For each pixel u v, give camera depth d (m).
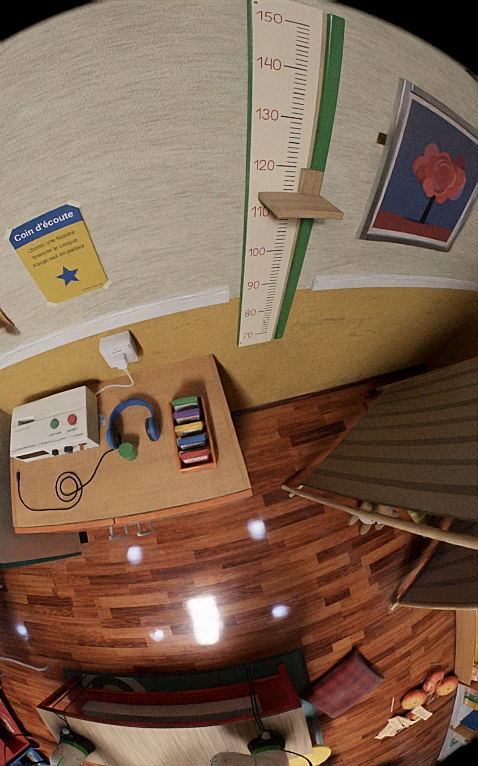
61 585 1.031
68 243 0.365
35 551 0.717
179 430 0.634
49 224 0.315
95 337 0.624
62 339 0.573
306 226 0.437
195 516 1.202
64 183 0.262
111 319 0.561
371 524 1.097
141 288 0.529
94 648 0.878
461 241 0.467
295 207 0.322
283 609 0.984
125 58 0.093
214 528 1.175
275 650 0.883
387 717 0.485
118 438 0.707
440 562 0.782
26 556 0.657
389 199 0.368
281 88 0.163
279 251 0.494
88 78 0.108
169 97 0.177
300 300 0.685
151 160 0.276
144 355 0.755
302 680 0.773
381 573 1.006
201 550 1.132
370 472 0.831
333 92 0.156
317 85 0.149
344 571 1.039
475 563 0.489
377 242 0.503
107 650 0.880
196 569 1.092
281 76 0.141
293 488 1.127
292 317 0.752
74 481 0.677
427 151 0.222
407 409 0.987
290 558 1.095
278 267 0.537
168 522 1.191
